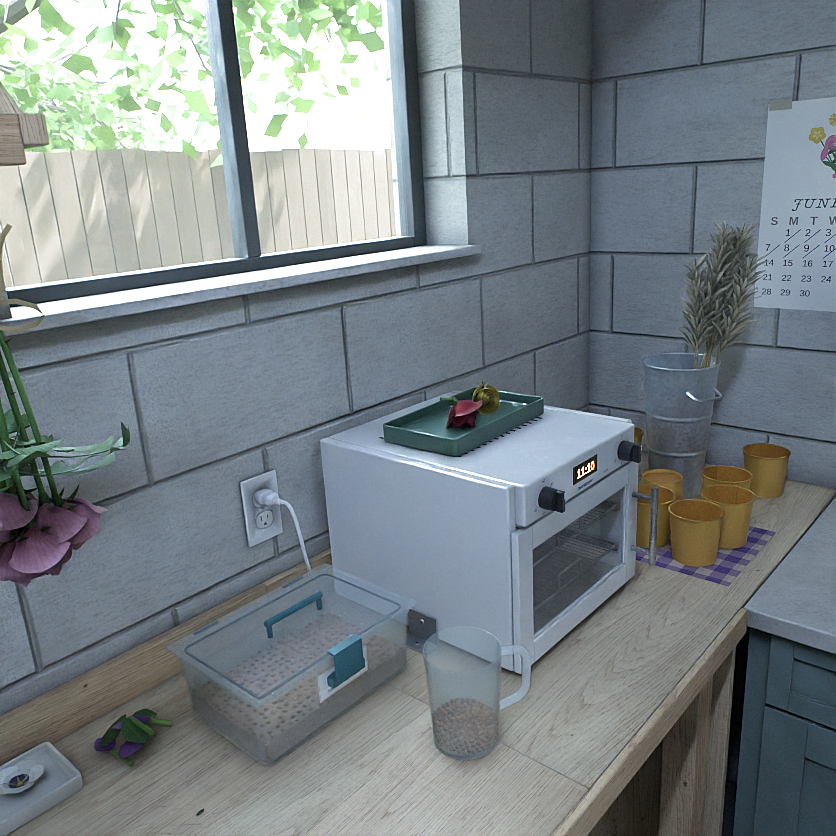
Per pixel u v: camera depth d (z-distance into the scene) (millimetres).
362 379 1395
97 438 1033
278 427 1265
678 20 1656
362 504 1235
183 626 1169
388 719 1045
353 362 1371
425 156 1576
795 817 1319
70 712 1046
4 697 993
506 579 1068
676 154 1732
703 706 1290
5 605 975
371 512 1225
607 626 1229
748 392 1765
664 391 1605
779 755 1308
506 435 1233
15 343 935
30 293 1043
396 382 1465
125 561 1093
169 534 1140
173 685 1145
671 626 1219
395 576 1227
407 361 1480
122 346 1039
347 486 1249
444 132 1530
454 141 1519
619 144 1814
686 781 1328
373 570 1261
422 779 937
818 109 1523
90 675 1062
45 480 989
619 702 1052
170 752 1007
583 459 1140
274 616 1053
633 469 1278
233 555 1236
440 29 1473
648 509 1442
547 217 1766
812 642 1198
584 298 1950
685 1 1636
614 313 1936
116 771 980
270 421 1250
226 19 1199
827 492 1673
